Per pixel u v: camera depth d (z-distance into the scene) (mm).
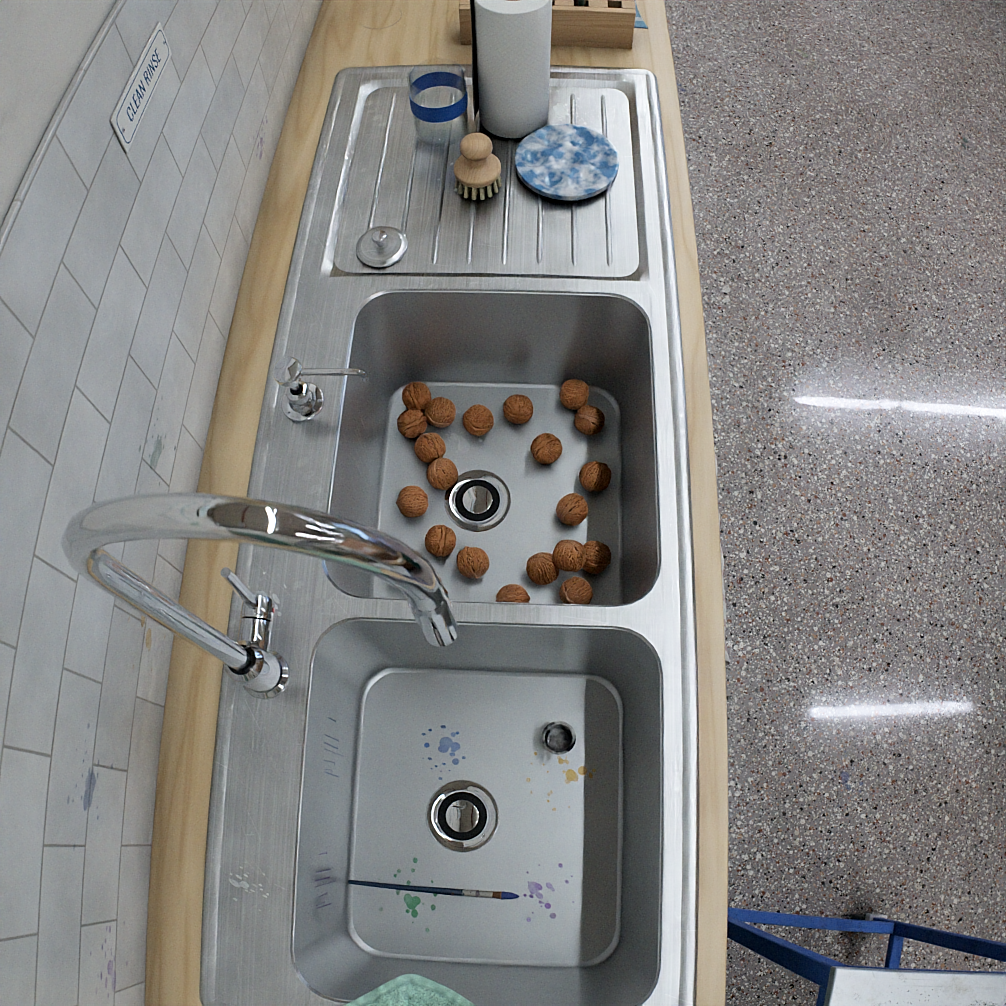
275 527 387
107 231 669
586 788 997
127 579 508
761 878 1572
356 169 1114
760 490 1897
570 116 1149
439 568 1108
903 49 2540
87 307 649
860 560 1829
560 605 871
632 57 1198
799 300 2100
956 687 1710
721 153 2303
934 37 2582
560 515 1104
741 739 1685
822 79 2451
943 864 1561
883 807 1617
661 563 886
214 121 886
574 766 1008
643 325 1021
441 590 486
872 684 1720
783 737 1683
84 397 656
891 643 1754
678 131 1132
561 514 1101
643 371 1026
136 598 527
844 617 1780
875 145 2333
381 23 1242
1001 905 1516
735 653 1755
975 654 1737
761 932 977
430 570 458
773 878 1571
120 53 637
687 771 801
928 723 1682
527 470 1160
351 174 1110
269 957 732
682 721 822
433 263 1046
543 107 1096
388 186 1099
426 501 1113
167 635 844
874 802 1622
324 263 1042
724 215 2209
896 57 2518
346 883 946
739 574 1822
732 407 1980
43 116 546
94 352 668
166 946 735
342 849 937
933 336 2060
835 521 1866
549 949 922
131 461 754
